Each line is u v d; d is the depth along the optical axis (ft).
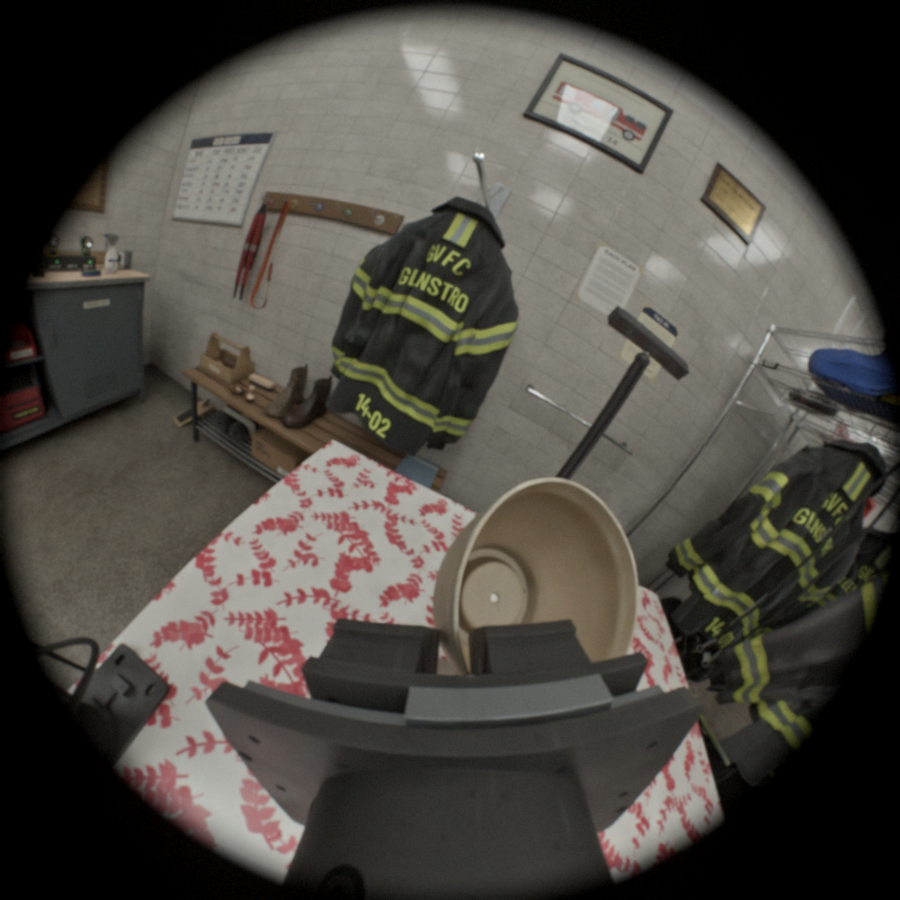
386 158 2.695
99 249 2.300
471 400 3.298
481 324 2.780
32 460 1.732
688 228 2.319
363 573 1.241
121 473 2.897
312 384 4.644
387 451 4.522
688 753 0.762
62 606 1.203
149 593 2.117
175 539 2.870
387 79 1.910
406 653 0.196
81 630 1.226
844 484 1.122
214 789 0.303
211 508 3.607
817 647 0.731
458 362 2.980
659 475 4.135
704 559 2.306
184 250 3.663
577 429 4.122
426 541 1.588
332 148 2.626
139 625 0.529
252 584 0.930
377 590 1.200
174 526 2.994
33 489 1.570
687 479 4.031
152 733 0.321
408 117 2.291
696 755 0.746
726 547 2.067
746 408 3.193
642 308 3.099
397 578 1.302
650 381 3.519
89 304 2.036
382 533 1.495
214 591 0.814
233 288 4.004
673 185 2.062
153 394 4.561
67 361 2.036
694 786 0.580
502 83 1.807
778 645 1.014
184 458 3.956
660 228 2.468
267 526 1.183
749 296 2.420
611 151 2.047
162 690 0.421
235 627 0.759
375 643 0.206
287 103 2.110
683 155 1.754
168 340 4.812
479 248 2.497
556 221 2.834
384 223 3.176
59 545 1.540
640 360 1.196
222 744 0.421
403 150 2.606
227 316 4.292
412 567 1.396
